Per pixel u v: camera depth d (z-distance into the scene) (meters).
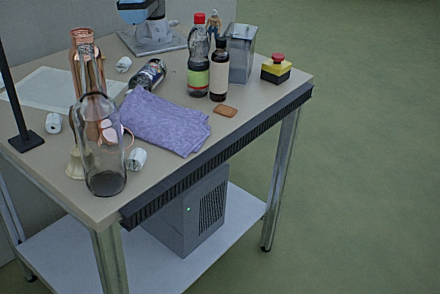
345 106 2.862
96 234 0.860
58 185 0.856
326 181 2.228
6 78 0.845
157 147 0.974
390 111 2.840
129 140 0.990
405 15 4.425
